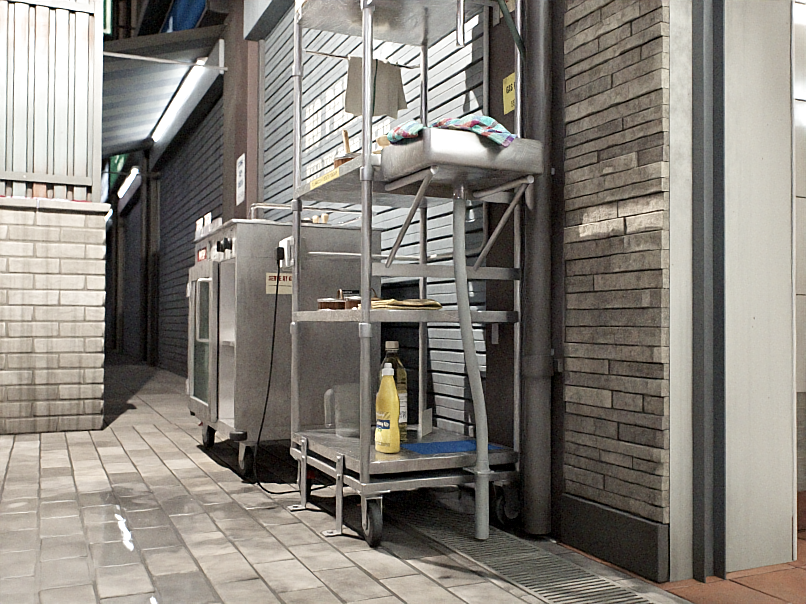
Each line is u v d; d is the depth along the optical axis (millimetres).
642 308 1691
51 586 1598
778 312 1779
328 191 2271
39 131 3879
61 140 3920
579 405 1892
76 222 3842
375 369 2860
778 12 1793
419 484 1933
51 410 3783
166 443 3482
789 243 1796
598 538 1801
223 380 2911
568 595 1556
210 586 1608
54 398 3791
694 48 1676
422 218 2589
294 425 2399
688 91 1678
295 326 2400
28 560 1766
